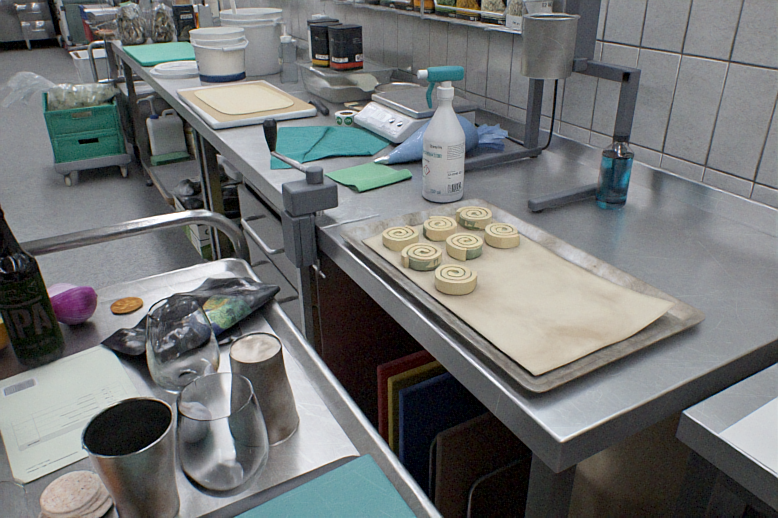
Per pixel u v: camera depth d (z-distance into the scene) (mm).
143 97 3694
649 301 897
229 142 1689
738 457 661
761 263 1032
